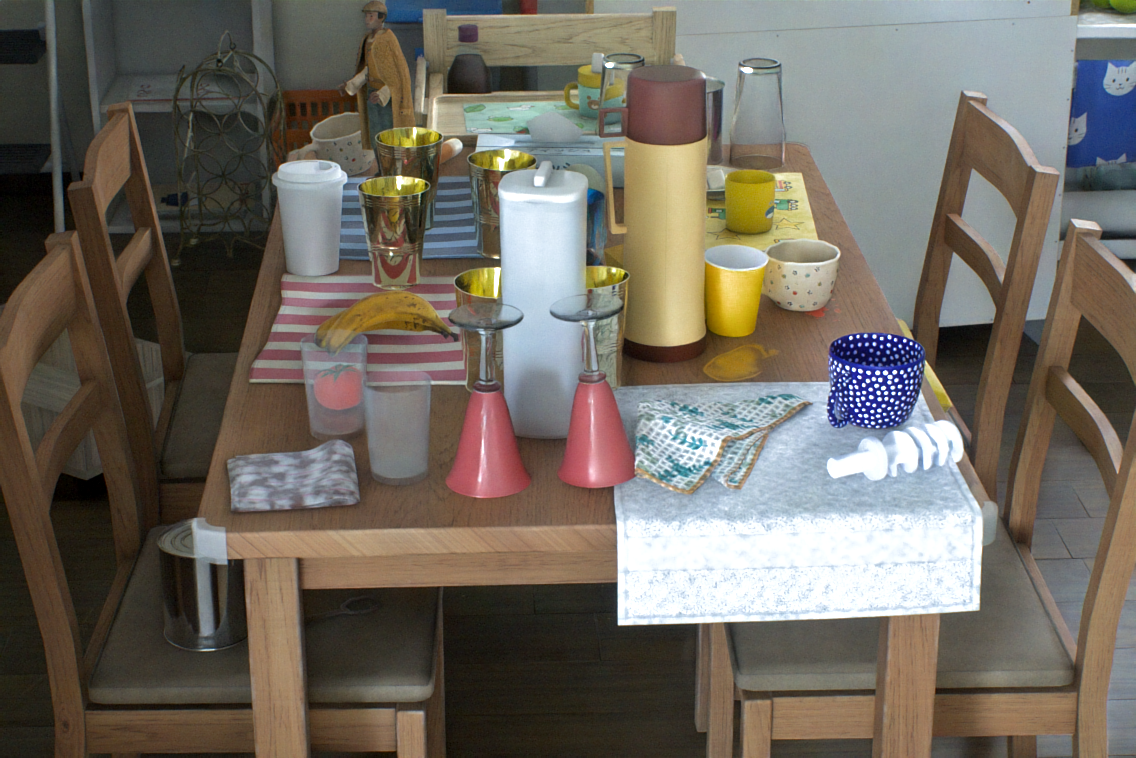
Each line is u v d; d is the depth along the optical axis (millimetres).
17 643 3422
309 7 5416
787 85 4244
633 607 2221
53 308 2594
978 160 3224
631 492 2263
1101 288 2612
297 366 2589
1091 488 3940
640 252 2566
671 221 2542
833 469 2259
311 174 2830
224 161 5536
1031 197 2910
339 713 2460
